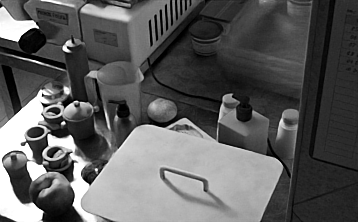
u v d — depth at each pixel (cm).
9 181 125.9
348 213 88.0
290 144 126.1
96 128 139.1
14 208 119.6
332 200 87.9
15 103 187.4
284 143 126.4
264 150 124.9
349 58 69.9
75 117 131.1
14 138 137.2
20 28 168.2
